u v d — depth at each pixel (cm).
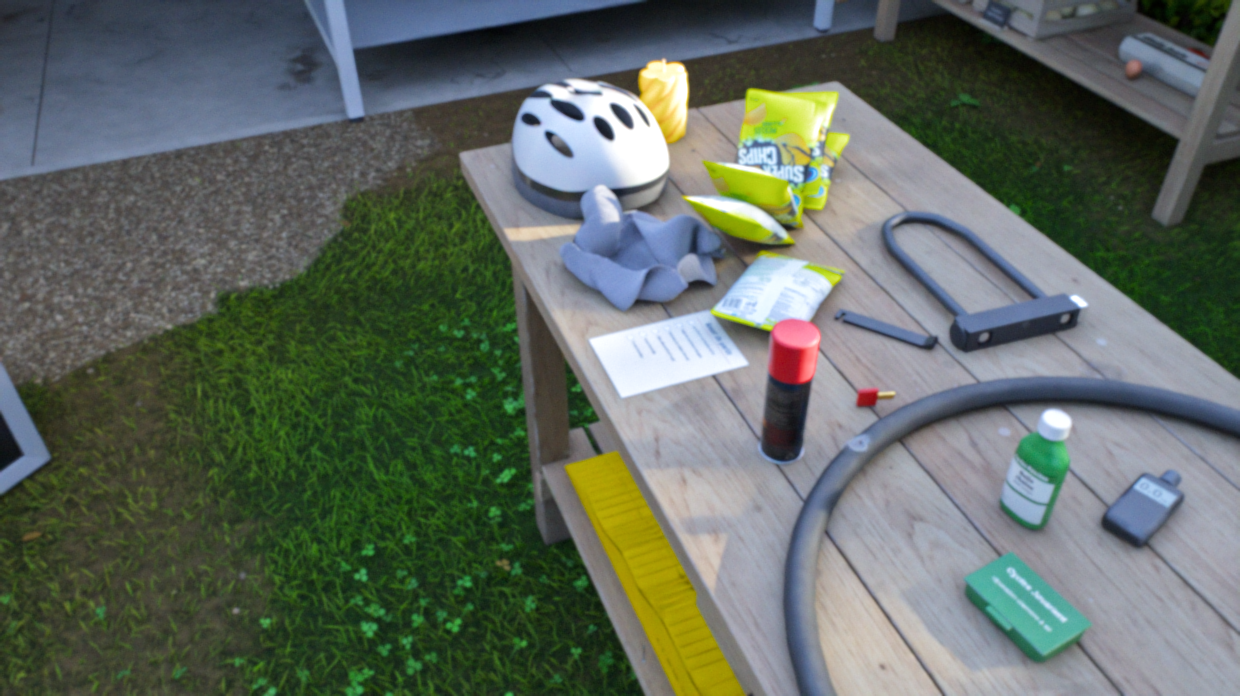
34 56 365.2
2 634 173.0
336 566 183.7
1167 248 261.0
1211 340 229.1
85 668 167.6
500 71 350.9
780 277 114.1
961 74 348.1
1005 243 126.5
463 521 191.9
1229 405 102.7
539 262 124.1
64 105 333.1
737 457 97.5
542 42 370.8
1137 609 83.3
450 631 172.6
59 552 186.9
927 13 391.1
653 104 144.7
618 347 110.8
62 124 322.2
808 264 119.1
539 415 166.2
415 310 244.6
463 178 294.8
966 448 98.2
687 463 97.0
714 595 84.8
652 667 142.4
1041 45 307.2
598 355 109.7
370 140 314.1
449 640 171.2
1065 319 111.8
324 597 178.4
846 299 117.5
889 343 111.1
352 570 183.0
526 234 129.1
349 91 316.6
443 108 331.2
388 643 170.8
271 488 199.0
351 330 238.6
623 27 381.3
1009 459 97.0
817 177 130.9
